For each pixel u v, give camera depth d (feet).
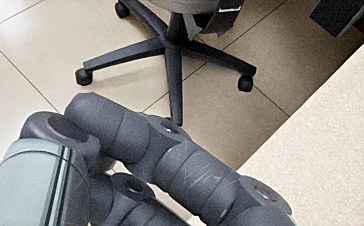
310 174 1.559
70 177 0.276
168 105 4.525
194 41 4.461
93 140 0.351
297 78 5.006
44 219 0.221
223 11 2.864
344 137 1.665
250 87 4.659
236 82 4.826
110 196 0.391
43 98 4.316
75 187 0.271
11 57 4.490
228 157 4.341
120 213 0.393
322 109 1.714
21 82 4.364
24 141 0.310
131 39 4.876
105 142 0.364
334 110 1.722
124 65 4.682
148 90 4.575
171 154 0.369
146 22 4.530
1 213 0.220
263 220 0.318
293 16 5.504
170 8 3.133
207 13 3.210
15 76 4.386
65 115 0.366
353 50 5.385
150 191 0.423
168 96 4.581
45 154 0.287
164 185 0.372
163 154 0.374
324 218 1.482
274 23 5.385
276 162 1.559
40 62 4.520
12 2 4.849
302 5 5.634
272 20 5.405
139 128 0.373
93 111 0.359
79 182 0.282
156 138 0.373
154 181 0.381
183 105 4.556
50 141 0.309
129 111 0.380
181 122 4.088
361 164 1.617
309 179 1.548
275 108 4.740
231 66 4.495
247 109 4.670
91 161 0.340
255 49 5.117
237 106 4.667
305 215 1.476
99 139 0.363
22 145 0.304
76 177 0.283
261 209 0.330
